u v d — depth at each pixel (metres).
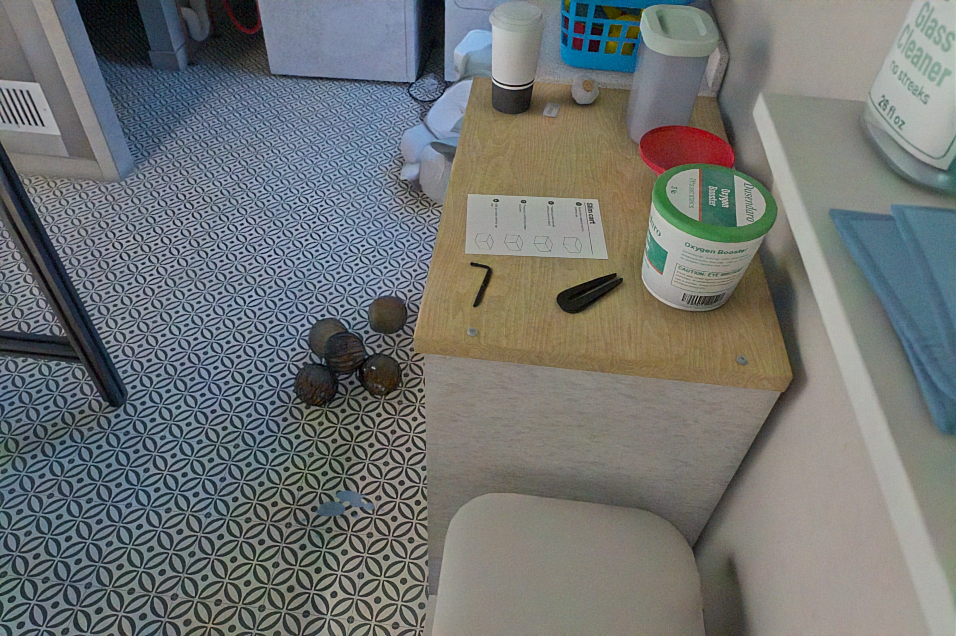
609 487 1.063
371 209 2.525
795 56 0.994
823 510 0.772
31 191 2.535
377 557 1.606
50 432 1.815
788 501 0.864
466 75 2.651
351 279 2.261
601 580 0.930
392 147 2.817
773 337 0.875
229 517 1.664
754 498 0.976
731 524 1.056
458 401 0.953
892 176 0.448
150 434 1.821
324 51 3.075
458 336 0.859
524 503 1.010
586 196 1.074
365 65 3.109
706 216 0.816
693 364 0.840
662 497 1.066
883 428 0.309
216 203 2.521
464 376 0.914
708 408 0.903
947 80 0.401
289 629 1.488
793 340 0.899
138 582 1.548
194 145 2.781
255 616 1.504
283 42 3.058
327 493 1.717
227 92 3.086
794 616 0.816
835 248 0.395
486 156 1.143
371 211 2.517
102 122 2.432
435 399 0.956
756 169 1.109
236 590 1.542
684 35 1.068
